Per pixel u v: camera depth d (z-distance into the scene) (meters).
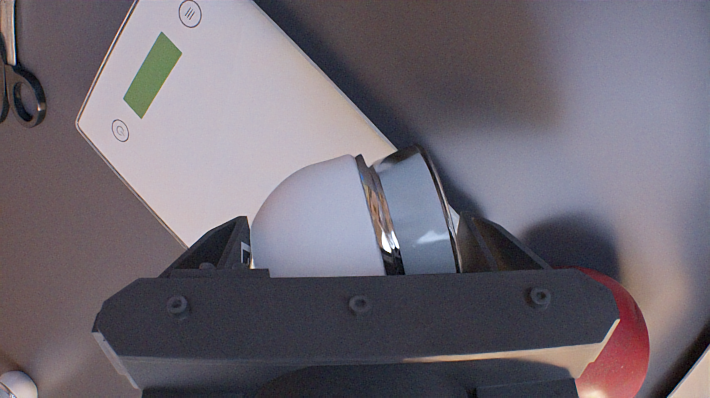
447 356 0.100
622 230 0.255
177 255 0.385
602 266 0.268
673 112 0.218
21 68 0.357
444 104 0.259
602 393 0.226
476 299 0.110
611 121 0.232
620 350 0.222
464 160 0.270
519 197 0.268
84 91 0.344
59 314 0.514
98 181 0.382
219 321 0.105
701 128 0.216
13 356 0.650
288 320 0.106
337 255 0.162
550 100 0.239
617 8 0.207
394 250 0.168
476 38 0.238
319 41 0.266
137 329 0.103
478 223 0.177
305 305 0.109
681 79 0.210
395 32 0.250
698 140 0.219
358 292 0.111
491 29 0.233
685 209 0.236
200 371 0.119
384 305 0.109
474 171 0.270
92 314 0.481
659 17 0.201
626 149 0.235
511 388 0.128
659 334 0.273
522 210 0.271
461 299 0.110
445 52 0.247
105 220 0.401
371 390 0.111
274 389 0.119
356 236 0.162
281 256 0.167
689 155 0.224
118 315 0.105
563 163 0.251
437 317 0.107
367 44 0.258
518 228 0.276
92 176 0.382
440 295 0.111
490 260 0.147
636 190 0.243
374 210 0.165
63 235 0.437
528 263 0.163
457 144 0.267
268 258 0.170
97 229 0.411
